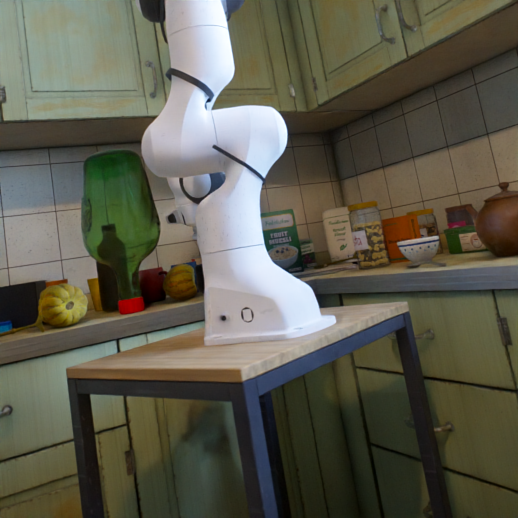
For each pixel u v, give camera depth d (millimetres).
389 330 935
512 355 943
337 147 2267
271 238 1888
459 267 1050
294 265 1892
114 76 1602
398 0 1440
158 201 1912
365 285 1242
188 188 1162
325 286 1373
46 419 1083
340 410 1373
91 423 880
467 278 997
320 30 1797
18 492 1038
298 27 1900
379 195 2071
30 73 1498
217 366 695
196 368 706
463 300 1024
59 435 1087
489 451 998
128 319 1185
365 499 1318
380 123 2039
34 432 1069
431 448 948
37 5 1547
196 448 1200
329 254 2019
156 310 1253
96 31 1607
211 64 962
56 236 1739
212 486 1197
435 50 1451
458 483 1066
